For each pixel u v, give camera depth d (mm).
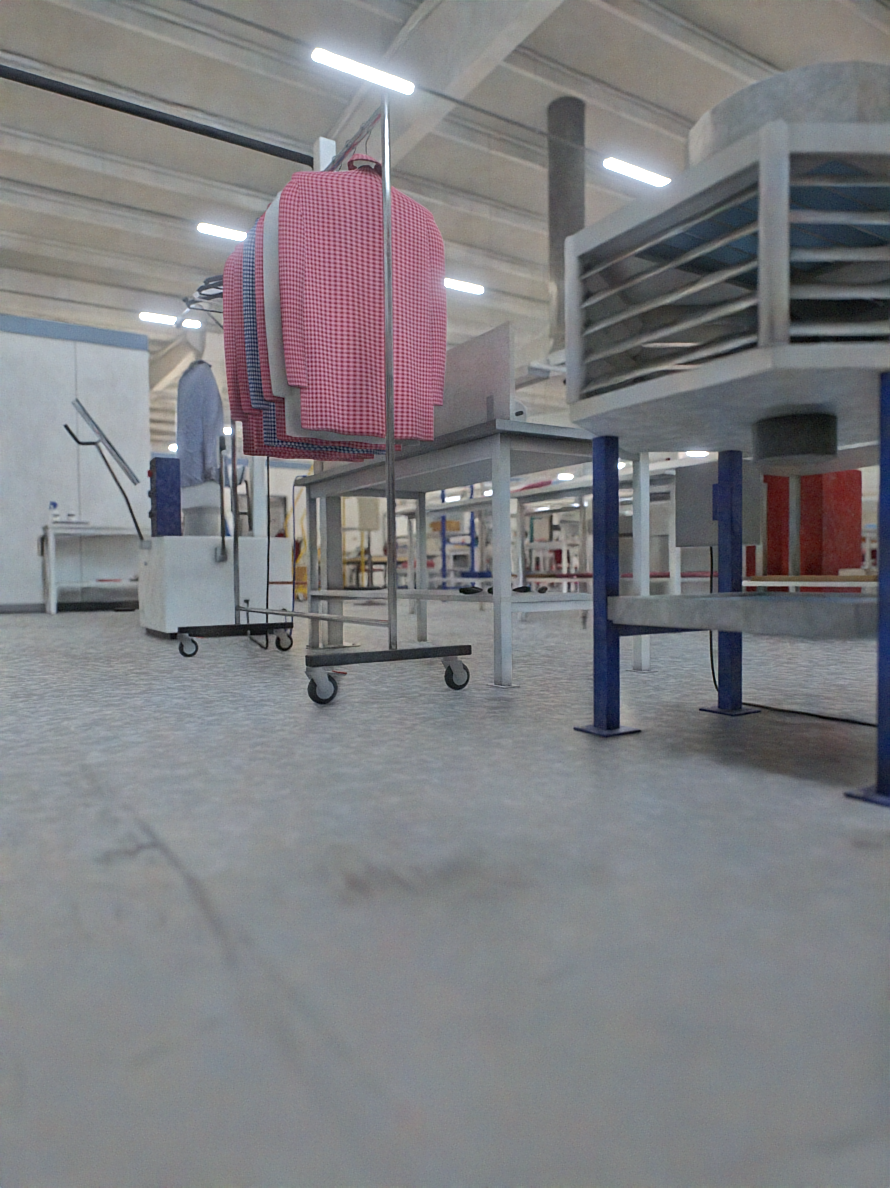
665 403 1296
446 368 2559
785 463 1501
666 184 1236
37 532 7643
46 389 7657
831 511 4349
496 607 2286
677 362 1232
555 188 13085
